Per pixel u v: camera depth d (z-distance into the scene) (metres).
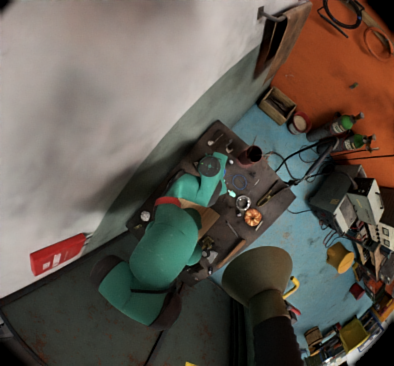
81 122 0.212
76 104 0.177
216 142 0.825
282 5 0.207
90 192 0.396
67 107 0.165
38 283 0.329
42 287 0.339
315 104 1.004
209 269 0.851
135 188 0.699
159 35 0.179
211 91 0.525
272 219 0.778
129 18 0.115
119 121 0.298
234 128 1.614
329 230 1.324
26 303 0.181
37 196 0.207
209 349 0.586
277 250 0.376
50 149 0.185
